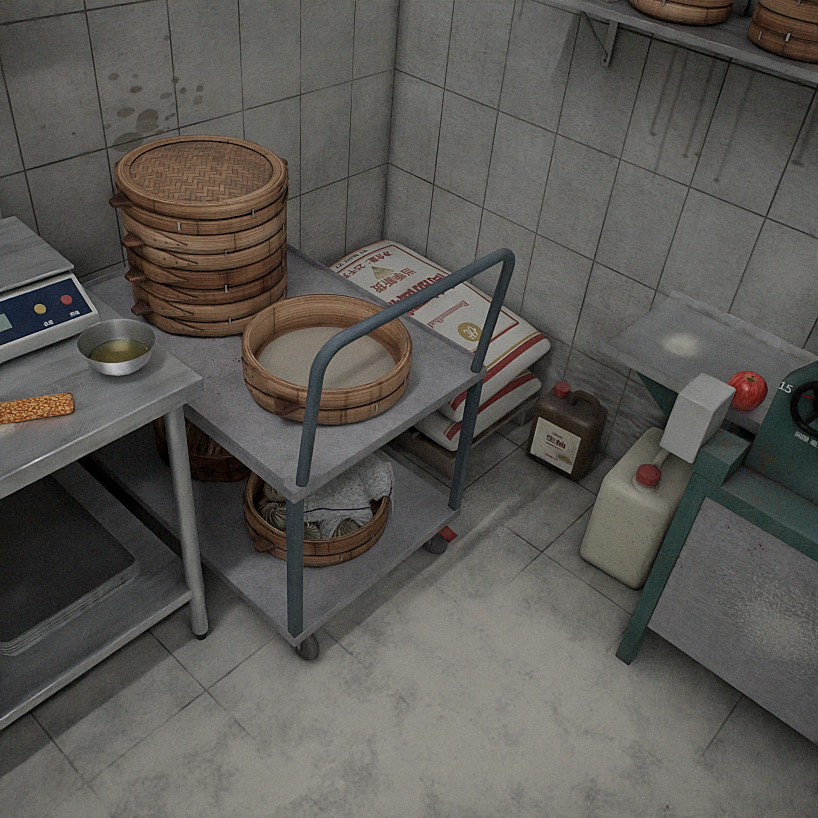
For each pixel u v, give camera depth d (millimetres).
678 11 1665
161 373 1490
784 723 1959
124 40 1847
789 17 1530
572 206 2315
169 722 1831
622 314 2359
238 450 1617
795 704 1739
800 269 1961
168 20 1902
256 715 1861
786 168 1883
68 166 1894
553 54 2153
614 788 1801
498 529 2346
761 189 1942
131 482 2150
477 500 2426
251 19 2067
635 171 2139
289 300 1861
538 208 2396
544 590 2197
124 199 1713
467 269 1544
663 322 1946
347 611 2093
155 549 1939
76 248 2013
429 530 2112
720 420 1633
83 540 1898
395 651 2014
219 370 1796
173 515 2078
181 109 2043
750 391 1668
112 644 1743
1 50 1664
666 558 1800
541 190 2362
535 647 2057
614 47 2034
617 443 2580
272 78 2205
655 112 2035
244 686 1912
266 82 2197
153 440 2275
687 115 1984
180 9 1911
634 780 1819
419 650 2022
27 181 1838
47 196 1891
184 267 1754
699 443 1600
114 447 2241
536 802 1764
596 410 2390
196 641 1991
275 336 1874
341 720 1867
